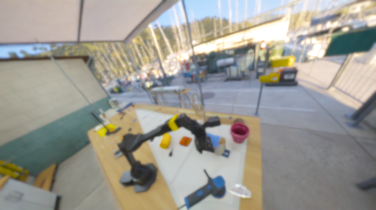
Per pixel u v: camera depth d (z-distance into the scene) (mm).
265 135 1465
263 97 2390
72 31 1829
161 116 1380
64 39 1985
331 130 1198
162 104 3867
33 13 1144
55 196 1318
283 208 772
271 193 883
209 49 5697
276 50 3719
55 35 1741
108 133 1302
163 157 761
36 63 1786
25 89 1712
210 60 6074
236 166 555
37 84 1834
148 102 4619
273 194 871
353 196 688
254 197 412
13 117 1625
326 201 719
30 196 1050
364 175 761
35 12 1142
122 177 632
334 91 1823
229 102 2639
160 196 522
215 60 5902
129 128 1307
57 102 2117
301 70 3195
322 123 1325
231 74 3921
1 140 1533
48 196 1232
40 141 1941
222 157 631
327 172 869
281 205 791
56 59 2110
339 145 1024
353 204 656
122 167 770
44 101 1943
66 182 1666
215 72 6374
